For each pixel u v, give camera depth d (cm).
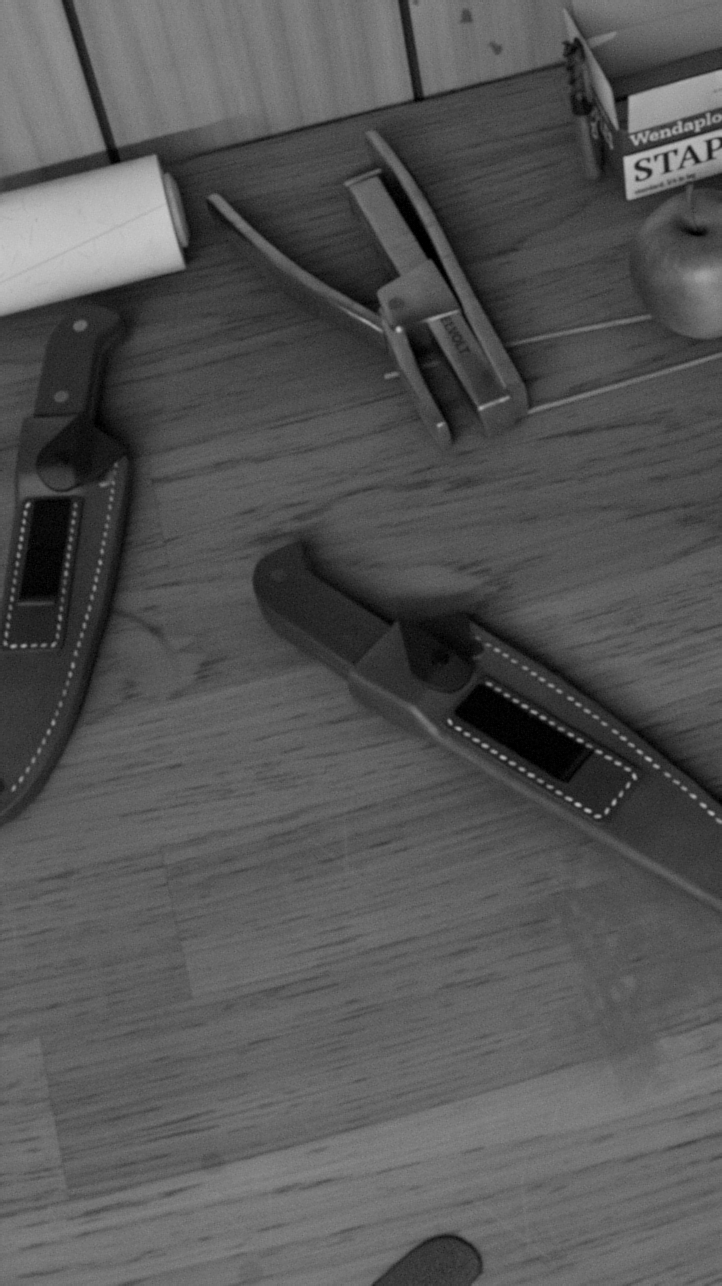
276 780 63.5
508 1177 52.4
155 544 71.5
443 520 71.9
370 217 81.7
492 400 73.4
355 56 89.9
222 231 83.8
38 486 71.4
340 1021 56.5
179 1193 52.0
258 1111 54.2
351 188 83.3
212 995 57.3
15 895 60.0
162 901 59.9
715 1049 55.4
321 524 72.0
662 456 73.8
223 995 57.3
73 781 63.5
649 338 78.5
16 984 57.5
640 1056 55.3
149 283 82.3
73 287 79.5
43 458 71.5
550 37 93.1
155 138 89.1
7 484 73.9
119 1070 55.2
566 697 64.0
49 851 61.4
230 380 77.8
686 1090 54.4
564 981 57.4
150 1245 50.7
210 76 87.9
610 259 82.1
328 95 90.9
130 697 66.2
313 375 77.8
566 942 58.5
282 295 81.4
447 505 72.4
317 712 65.5
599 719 63.2
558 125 88.9
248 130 90.7
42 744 63.5
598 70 81.5
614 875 60.3
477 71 92.9
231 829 62.0
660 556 70.2
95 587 68.3
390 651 64.9
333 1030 56.3
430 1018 56.6
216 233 84.5
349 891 60.1
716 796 62.4
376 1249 50.7
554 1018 56.4
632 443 74.3
